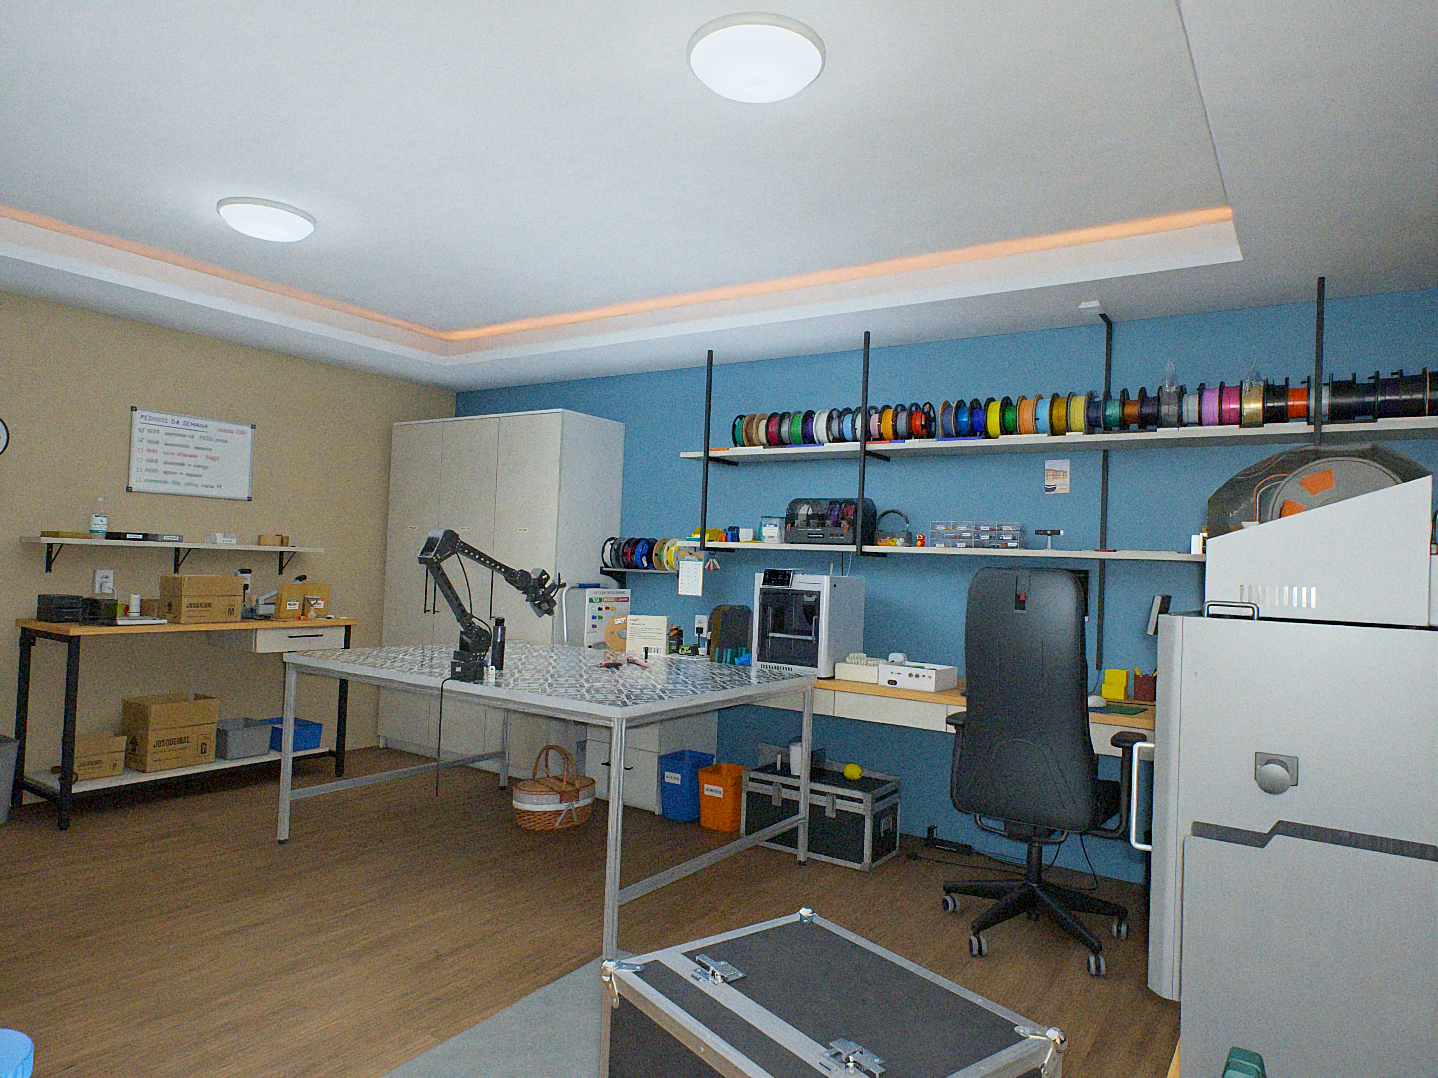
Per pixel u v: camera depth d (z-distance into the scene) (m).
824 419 4.444
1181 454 3.775
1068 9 2.102
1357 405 3.263
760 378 4.946
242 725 5.017
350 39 2.347
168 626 4.231
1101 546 3.923
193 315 4.478
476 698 3.211
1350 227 2.806
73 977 2.616
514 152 2.967
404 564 5.720
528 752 5.045
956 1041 1.289
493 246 3.883
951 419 4.084
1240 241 2.957
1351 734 1.318
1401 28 1.802
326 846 3.849
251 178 3.265
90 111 2.801
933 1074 1.202
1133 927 3.314
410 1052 2.296
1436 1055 1.004
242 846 3.806
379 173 3.176
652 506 5.327
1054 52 2.277
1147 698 3.704
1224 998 1.119
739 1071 1.195
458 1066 2.234
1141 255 3.457
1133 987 2.826
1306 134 2.240
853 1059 1.219
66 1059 2.204
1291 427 3.315
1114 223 3.358
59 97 2.720
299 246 3.985
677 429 5.249
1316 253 3.036
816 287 4.240
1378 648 1.305
